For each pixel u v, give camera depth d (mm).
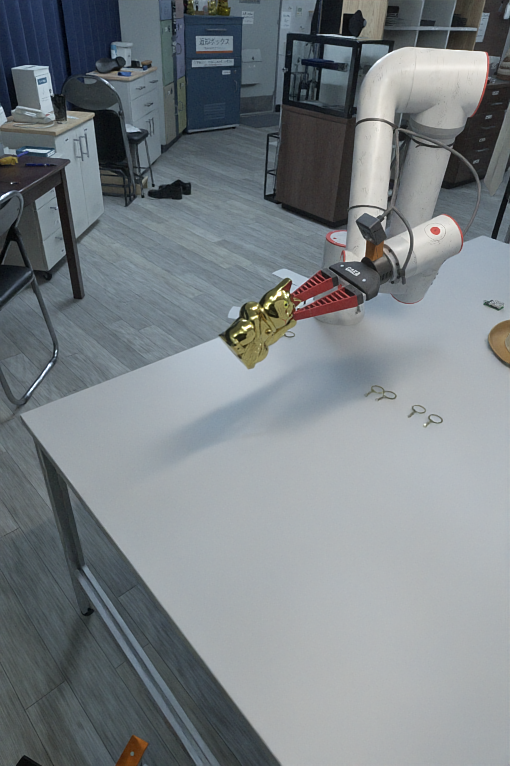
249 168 5271
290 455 998
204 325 2753
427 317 1464
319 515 885
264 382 1181
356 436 1050
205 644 701
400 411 1121
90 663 1355
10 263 3002
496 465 1003
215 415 1081
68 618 1448
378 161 1036
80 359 2448
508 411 1140
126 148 3992
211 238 3727
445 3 3991
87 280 3104
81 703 1279
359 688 666
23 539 1645
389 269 929
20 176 2275
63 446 987
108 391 1127
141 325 2721
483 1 4174
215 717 1268
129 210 4110
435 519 891
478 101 1038
